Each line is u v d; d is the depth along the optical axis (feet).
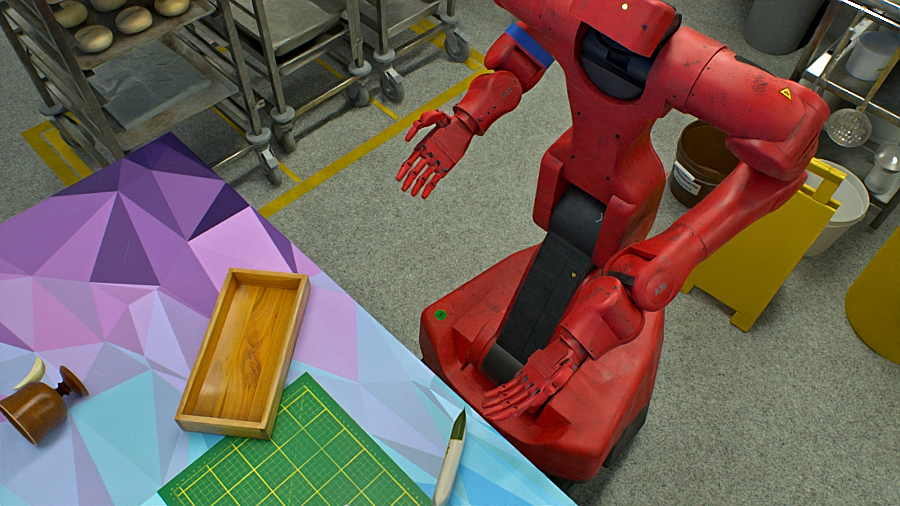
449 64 9.377
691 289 7.238
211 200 4.743
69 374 3.694
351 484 3.587
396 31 8.454
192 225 4.605
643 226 4.265
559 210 4.330
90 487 3.546
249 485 3.568
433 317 5.490
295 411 3.822
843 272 7.434
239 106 7.305
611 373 5.237
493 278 5.738
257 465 3.633
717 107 2.920
